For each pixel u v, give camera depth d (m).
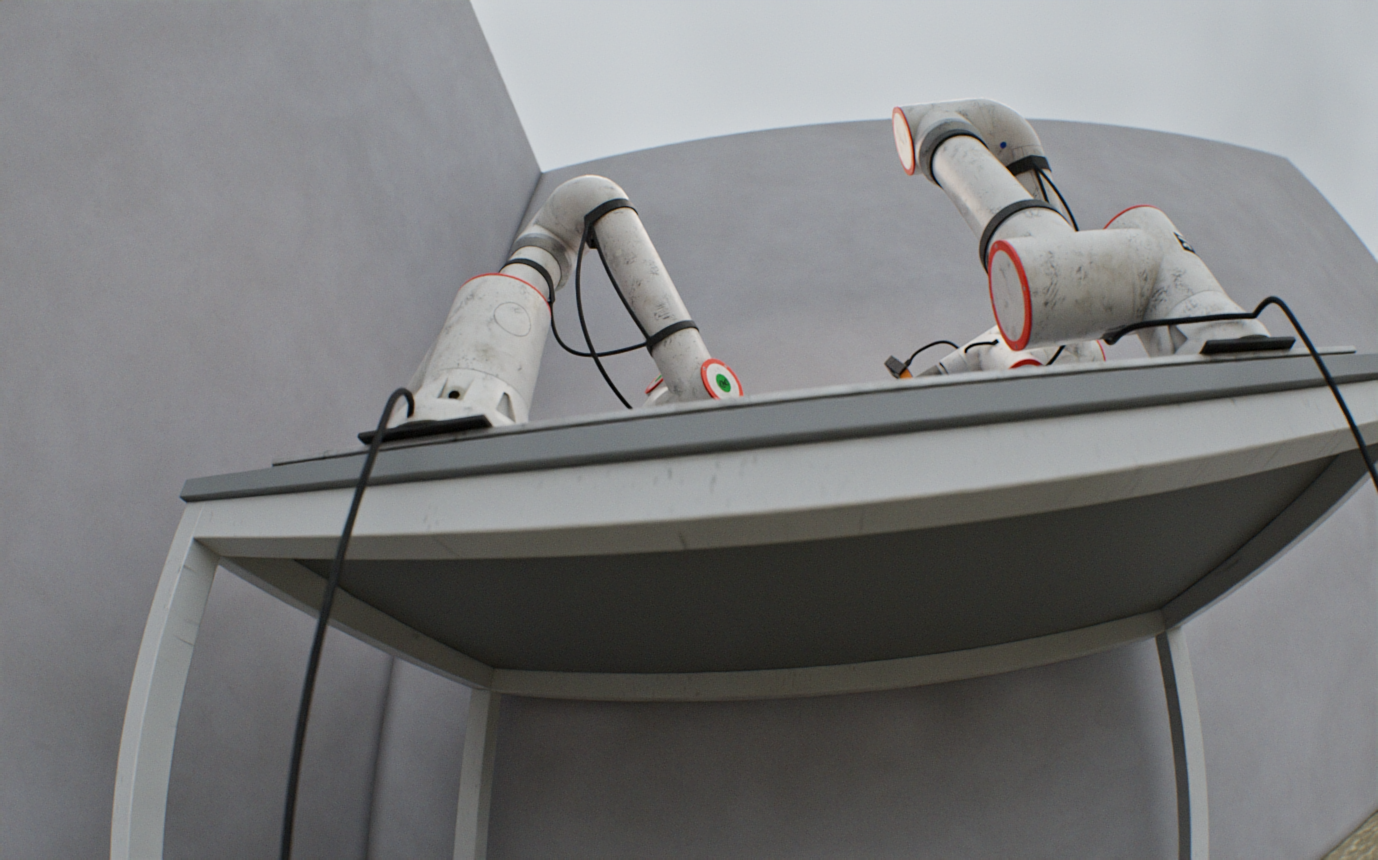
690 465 0.378
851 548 0.509
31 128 0.358
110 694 0.523
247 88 0.844
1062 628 0.827
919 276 1.617
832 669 0.941
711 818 0.947
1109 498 0.326
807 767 0.965
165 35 0.581
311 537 0.428
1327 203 1.371
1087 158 1.833
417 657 0.855
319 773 0.943
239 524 0.462
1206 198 1.562
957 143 0.632
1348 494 0.328
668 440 0.381
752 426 0.372
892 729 0.965
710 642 0.804
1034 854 0.732
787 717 1.032
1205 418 0.290
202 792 0.639
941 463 0.334
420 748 1.139
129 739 0.342
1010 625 0.774
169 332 0.737
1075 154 1.861
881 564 0.542
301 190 1.067
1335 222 1.291
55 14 0.304
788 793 0.944
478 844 0.887
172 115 0.664
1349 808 0.363
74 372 0.535
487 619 0.763
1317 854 0.362
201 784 0.644
